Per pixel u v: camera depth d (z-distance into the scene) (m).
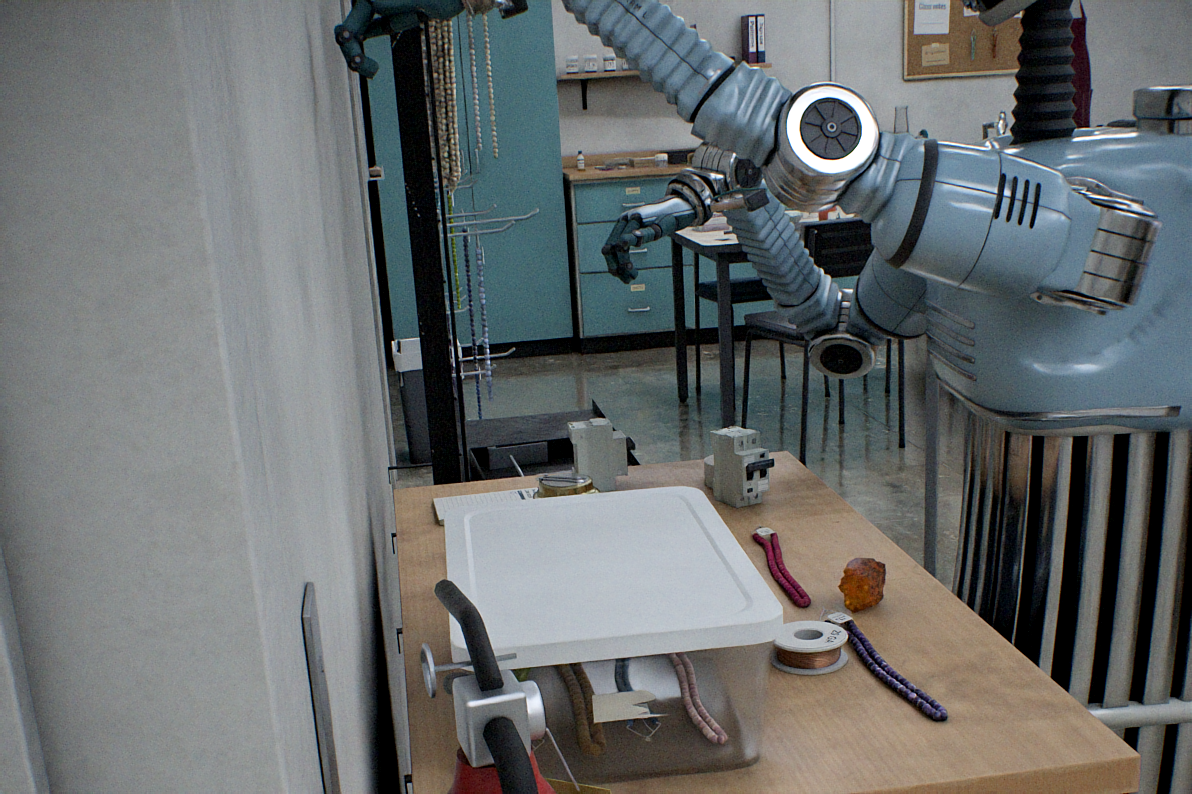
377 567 1.822
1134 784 1.008
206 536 0.339
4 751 0.334
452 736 1.095
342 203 1.953
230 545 0.341
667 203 1.724
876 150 1.303
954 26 7.612
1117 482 1.554
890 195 1.307
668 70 1.310
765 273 1.906
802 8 7.474
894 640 1.225
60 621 0.340
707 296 6.141
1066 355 1.465
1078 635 1.583
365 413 2.022
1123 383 1.469
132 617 0.342
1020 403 1.487
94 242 0.316
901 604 1.305
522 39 6.874
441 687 1.186
